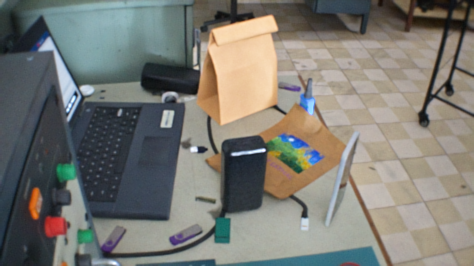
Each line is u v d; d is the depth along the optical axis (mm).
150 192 772
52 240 334
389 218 1826
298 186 824
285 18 3521
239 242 717
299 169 864
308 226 749
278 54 2997
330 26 3439
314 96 2585
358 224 754
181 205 779
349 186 832
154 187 783
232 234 731
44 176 330
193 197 796
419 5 3596
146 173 811
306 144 925
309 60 2947
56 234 323
